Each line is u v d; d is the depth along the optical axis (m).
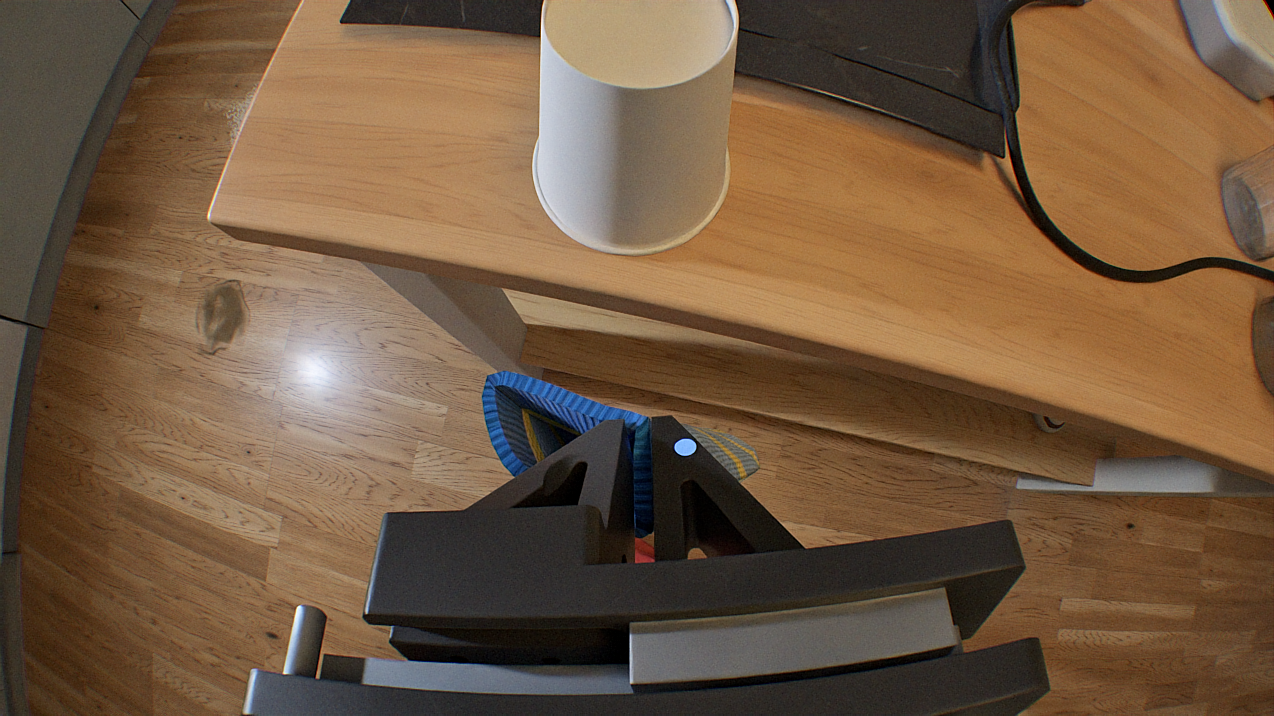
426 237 0.286
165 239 1.179
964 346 0.287
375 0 0.280
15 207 0.892
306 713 0.069
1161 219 0.300
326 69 0.296
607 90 0.178
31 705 1.028
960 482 1.161
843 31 0.301
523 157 0.291
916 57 0.301
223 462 1.131
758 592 0.076
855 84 0.279
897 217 0.293
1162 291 0.295
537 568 0.081
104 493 1.112
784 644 0.073
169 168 1.198
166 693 1.067
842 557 0.077
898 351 0.286
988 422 0.912
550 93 0.201
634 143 0.204
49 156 0.959
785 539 0.108
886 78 0.280
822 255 0.289
